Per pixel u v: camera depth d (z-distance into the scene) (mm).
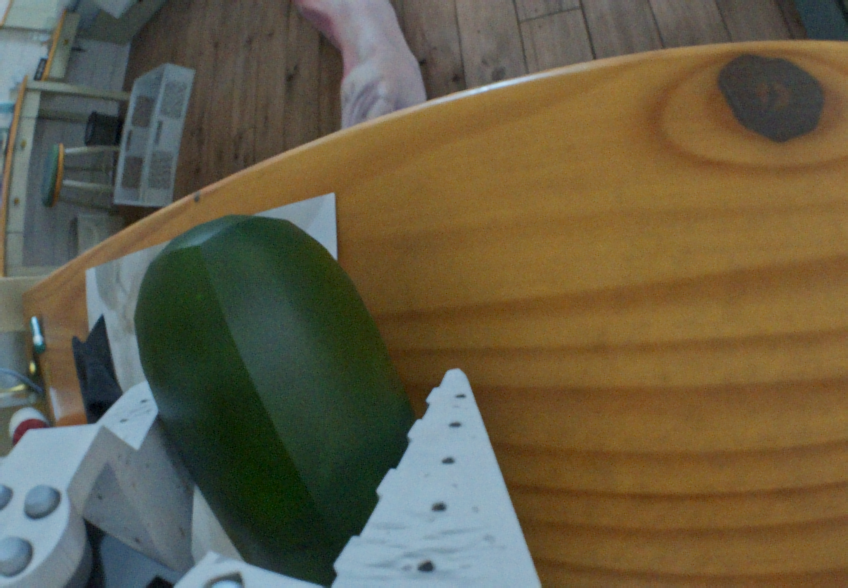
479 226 97
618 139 80
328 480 68
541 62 883
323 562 67
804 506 59
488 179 95
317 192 122
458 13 979
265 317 67
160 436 76
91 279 239
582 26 825
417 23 1043
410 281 107
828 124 56
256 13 1415
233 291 66
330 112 1206
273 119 1340
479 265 97
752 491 66
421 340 106
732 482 69
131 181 2011
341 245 118
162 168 1660
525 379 93
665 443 77
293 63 1292
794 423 62
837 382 57
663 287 77
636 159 78
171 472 76
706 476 72
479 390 98
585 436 86
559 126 86
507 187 93
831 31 398
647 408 79
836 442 57
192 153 1626
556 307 89
